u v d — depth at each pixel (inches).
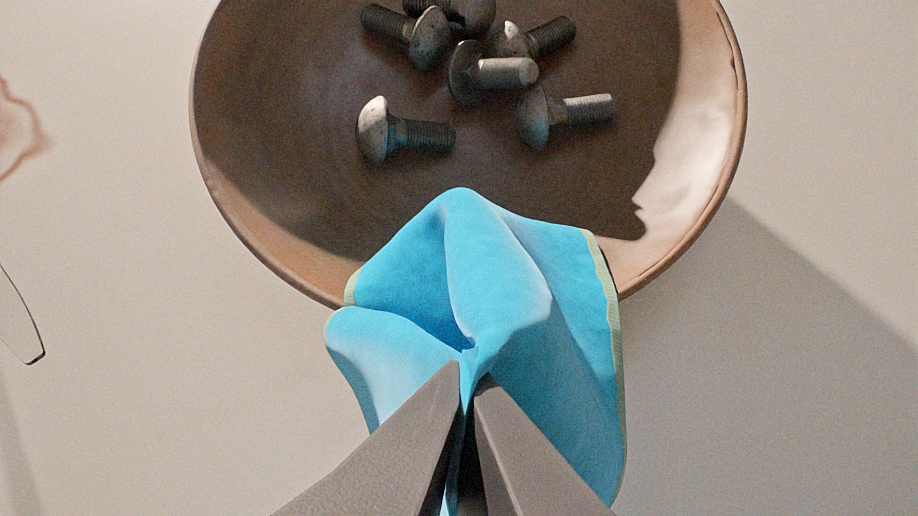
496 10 12.82
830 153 12.18
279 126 11.44
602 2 12.35
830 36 13.15
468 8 11.62
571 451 5.44
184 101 12.75
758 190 11.92
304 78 12.00
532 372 4.23
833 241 11.54
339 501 2.27
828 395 10.57
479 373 3.50
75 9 13.61
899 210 11.74
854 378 10.66
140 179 12.14
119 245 11.66
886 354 10.80
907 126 12.37
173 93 12.82
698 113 10.95
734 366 10.76
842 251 11.47
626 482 10.12
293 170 11.15
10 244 11.69
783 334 10.94
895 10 13.36
